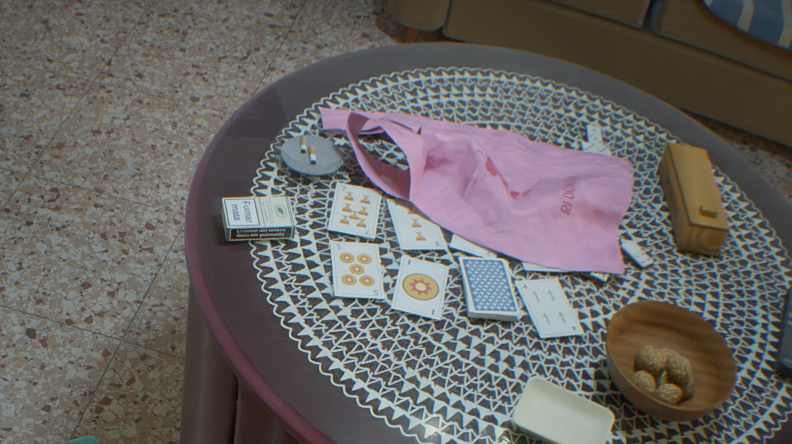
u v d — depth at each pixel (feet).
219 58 9.566
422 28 9.473
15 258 7.962
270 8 10.120
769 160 9.297
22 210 8.268
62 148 8.721
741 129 9.548
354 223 4.712
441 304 4.455
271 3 10.177
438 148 4.840
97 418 7.143
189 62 9.507
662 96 9.143
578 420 4.117
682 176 4.822
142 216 8.277
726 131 9.500
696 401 4.164
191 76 9.380
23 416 7.126
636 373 4.167
